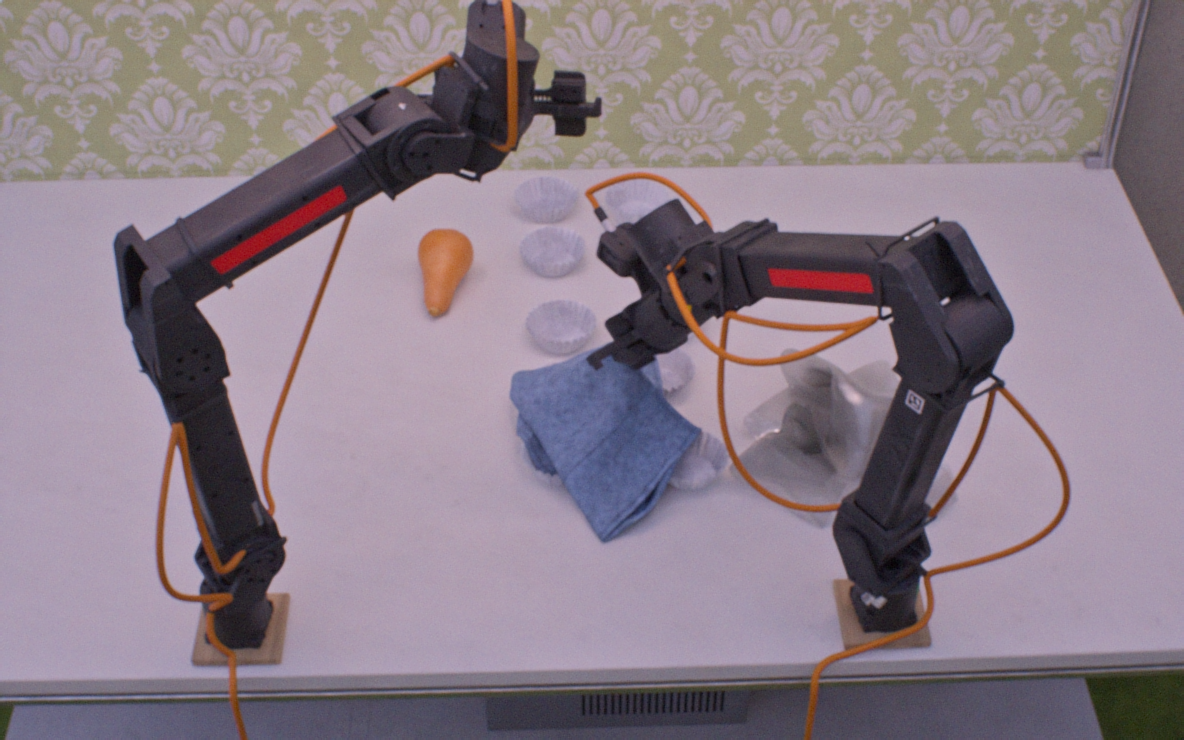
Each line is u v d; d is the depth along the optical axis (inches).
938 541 65.62
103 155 84.26
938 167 86.06
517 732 88.78
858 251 52.91
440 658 61.10
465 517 66.65
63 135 83.35
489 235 81.36
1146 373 73.46
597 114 56.90
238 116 83.00
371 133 51.93
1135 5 79.97
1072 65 82.53
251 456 69.35
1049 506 67.09
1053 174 85.62
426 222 82.20
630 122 84.06
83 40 79.71
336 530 66.09
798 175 85.43
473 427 70.73
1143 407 71.71
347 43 80.41
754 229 58.65
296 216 50.87
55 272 79.12
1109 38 81.52
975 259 51.94
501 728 88.70
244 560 57.93
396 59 81.11
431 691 62.05
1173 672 62.93
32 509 66.92
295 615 62.67
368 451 69.59
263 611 60.55
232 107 82.63
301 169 51.00
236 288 78.13
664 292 61.74
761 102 83.50
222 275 50.55
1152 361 74.09
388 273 79.01
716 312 60.58
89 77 81.13
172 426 52.62
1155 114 90.16
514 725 88.55
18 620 62.39
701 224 60.65
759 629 62.16
